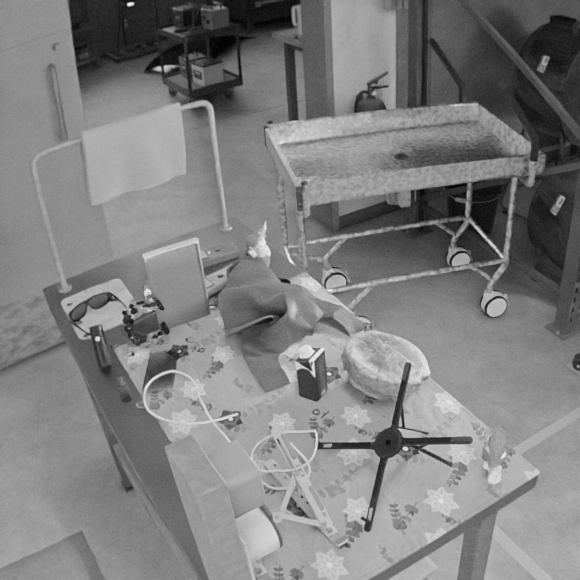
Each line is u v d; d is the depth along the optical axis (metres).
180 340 1.604
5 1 1.906
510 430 2.488
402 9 3.002
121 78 6.046
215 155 1.838
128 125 1.622
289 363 1.535
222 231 1.987
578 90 3.104
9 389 2.684
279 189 2.751
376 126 2.804
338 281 3.100
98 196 1.664
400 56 3.159
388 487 1.270
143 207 3.856
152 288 1.548
